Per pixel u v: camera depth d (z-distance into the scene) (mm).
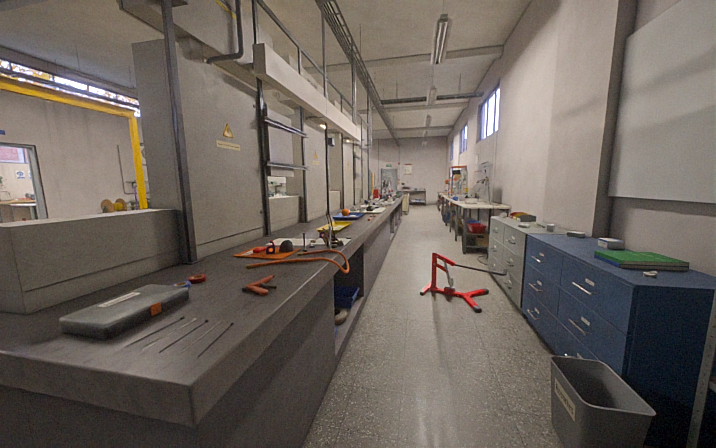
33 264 881
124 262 1156
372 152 15440
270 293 1018
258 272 1264
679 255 1570
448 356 1939
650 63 1739
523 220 3051
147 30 4340
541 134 3368
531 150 3658
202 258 1520
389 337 2188
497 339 2140
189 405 558
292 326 1161
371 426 1389
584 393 1359
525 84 3909
